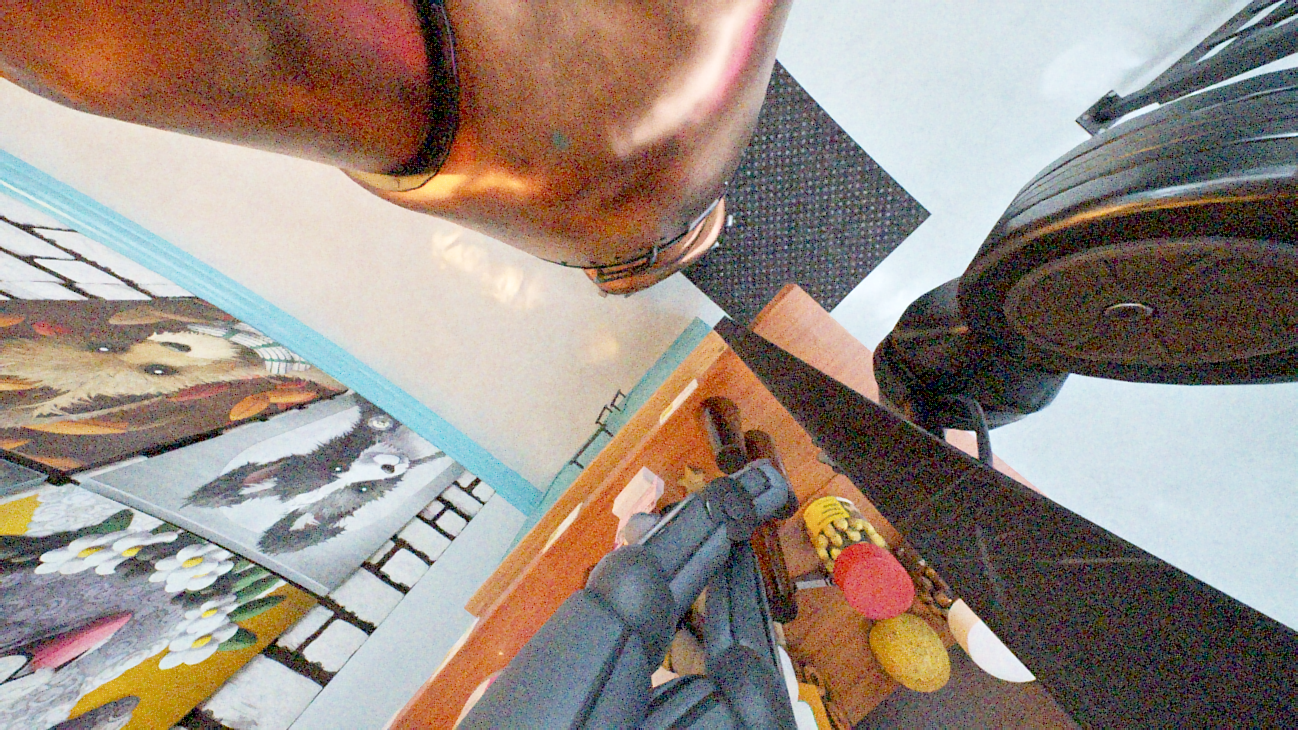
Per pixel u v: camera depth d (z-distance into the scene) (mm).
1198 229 91
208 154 1225
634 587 58
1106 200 97
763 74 229
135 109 145
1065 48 1101
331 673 760
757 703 52
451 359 1325
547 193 211
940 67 1110
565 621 53
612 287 996
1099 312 106
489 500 1244
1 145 1245
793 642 430
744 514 77
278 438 973
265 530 827
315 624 787
